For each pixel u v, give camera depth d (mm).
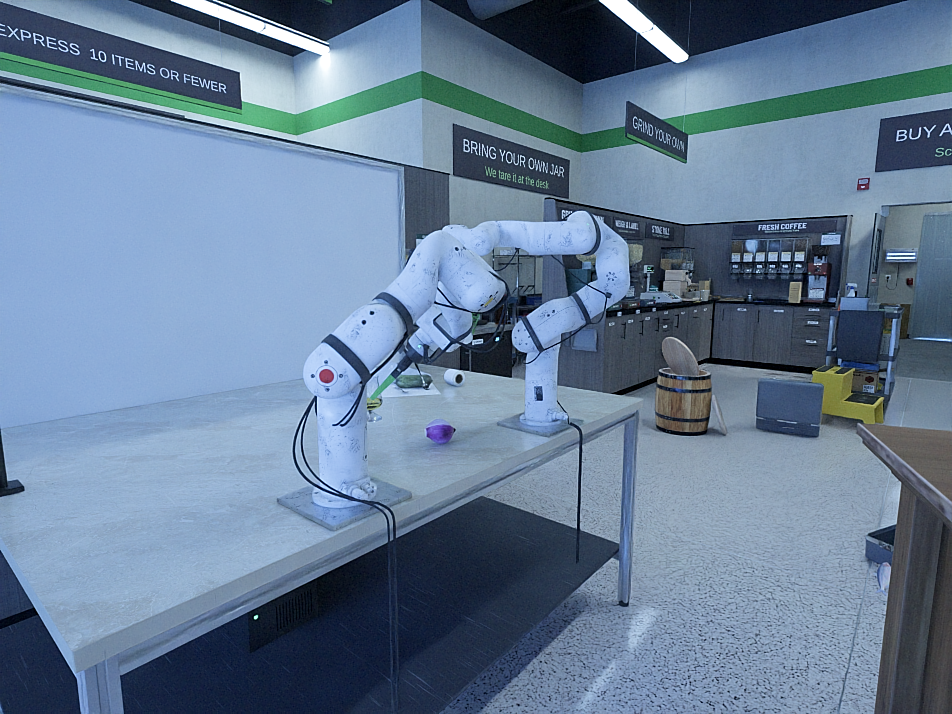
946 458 573
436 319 1362
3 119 1498
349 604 1674
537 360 1551
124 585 779
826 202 6872
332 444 1007
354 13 6813
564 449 1550
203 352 1974
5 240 1525
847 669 1720
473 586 1771
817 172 6900
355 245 2450
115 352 1758
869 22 6406
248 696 1312
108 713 698
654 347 5909
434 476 1196
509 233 1472
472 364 3541
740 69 7343
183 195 1871
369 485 1049
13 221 1534
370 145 6892
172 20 6556
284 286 2198
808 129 6913
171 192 1841
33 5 5574
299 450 1369
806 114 6907
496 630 1554
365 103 6861
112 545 892
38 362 1607
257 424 1603
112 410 1764
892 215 10431
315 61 7449
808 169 6960
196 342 1951
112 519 986
